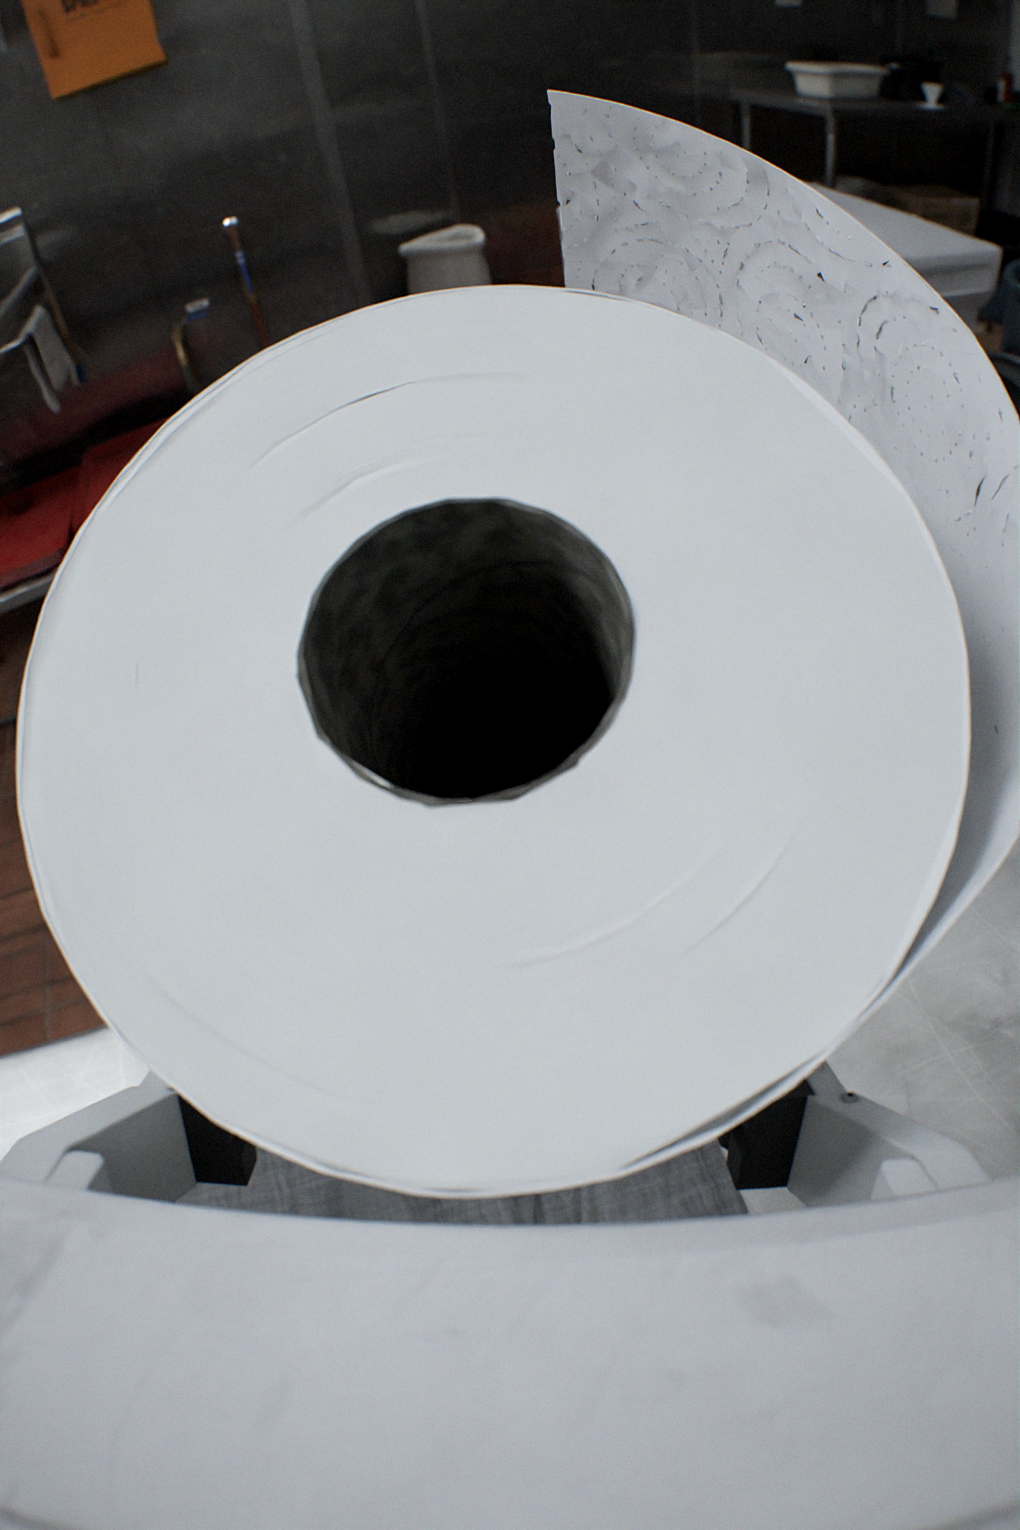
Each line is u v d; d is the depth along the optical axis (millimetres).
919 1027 323
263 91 1862
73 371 1988
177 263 2151
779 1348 56
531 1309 62
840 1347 55
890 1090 307
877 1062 316
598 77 2769
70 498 2265
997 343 2424
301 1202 311
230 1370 54
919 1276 62
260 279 2278
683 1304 62
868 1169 96
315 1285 64
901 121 3165
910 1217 70
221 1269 65
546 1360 57
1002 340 1627
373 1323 60
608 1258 68
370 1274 66
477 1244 71
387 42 2463
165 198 1996
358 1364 56
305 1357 56
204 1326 58
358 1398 53
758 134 3104
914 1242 66
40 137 1730
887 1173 86
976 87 3041
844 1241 68
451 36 2508
